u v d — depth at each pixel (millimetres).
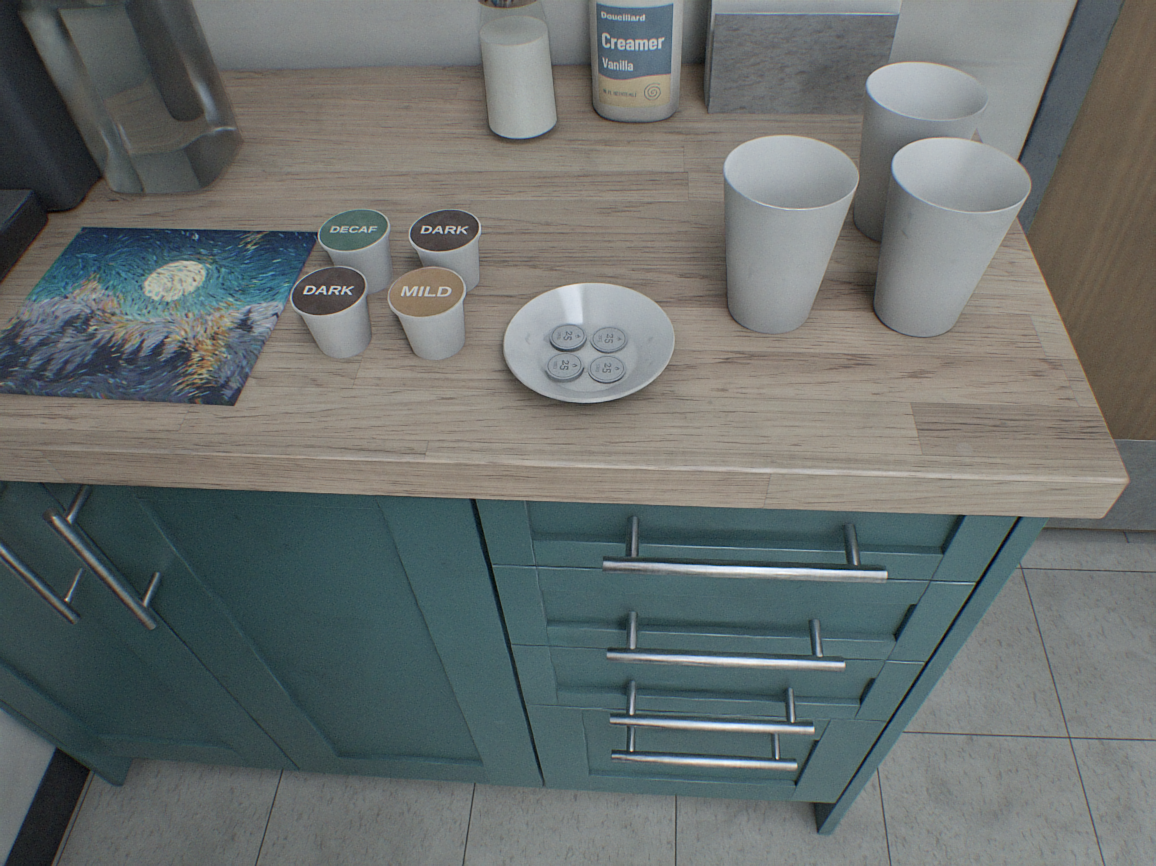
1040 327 557
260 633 822
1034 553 1480
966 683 1332
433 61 830
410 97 789
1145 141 916
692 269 608
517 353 532
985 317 565
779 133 722
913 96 593
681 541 634
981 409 512
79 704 1027
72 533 605
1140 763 1237
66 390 549
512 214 660
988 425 504
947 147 517
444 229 579
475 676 843
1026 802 1211
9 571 762
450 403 533
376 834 1221
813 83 718
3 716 1113
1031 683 1327
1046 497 490
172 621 798
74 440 525
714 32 691
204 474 532
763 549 627
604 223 648
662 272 607
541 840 1208
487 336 571
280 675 900
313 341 575
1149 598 1413
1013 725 1285
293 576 727
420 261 627
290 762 1109
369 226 585
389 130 751
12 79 604
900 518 598
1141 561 1460
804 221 478
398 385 545
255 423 528
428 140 737
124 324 589
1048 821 1192
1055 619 1397
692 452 500
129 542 687
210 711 982
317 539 676
